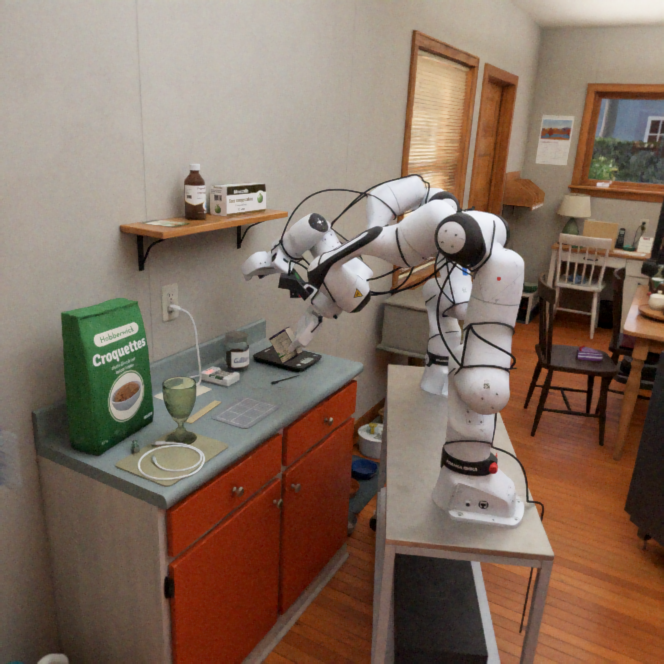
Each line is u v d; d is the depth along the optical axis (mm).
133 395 1575
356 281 1597
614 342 3703
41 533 1630
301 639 2047
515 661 2003
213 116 1898
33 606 1655
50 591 1697
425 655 1644
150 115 1676
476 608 1784
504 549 1352
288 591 2028
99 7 1472
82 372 1438
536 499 2910
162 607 1468
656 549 2594
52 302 1519
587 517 2791
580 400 4048
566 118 5509
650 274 4212
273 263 1830
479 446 1423
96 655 1676
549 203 5767
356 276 1612
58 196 1475
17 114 1345
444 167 3931
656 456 2402
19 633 1631
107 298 1670
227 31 1878
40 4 1342
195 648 1596
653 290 3630
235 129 2003
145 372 1615
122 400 1539
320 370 2105
